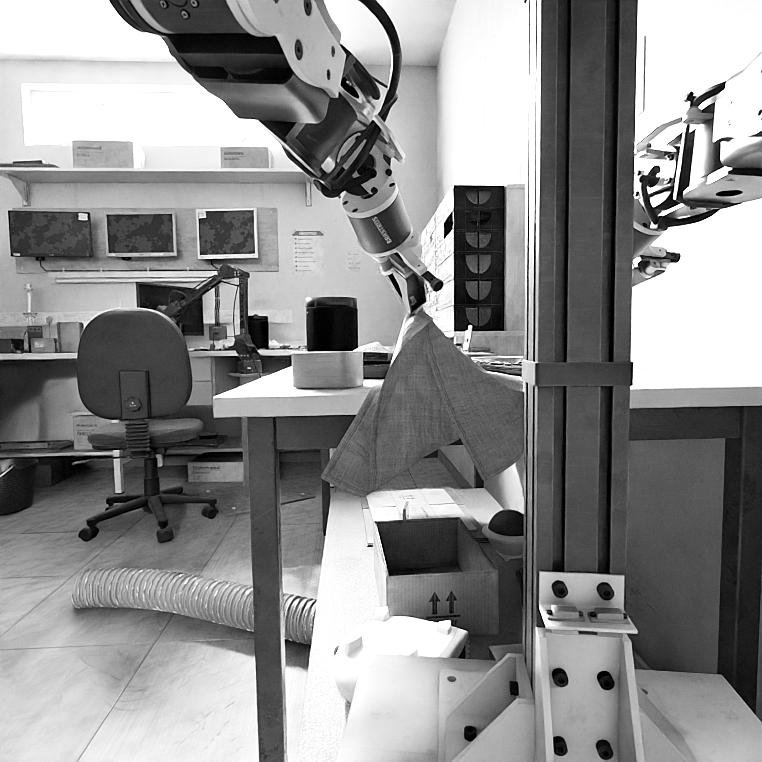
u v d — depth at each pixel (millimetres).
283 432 663
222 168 3189
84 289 3424
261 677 677
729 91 362
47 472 3014
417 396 618
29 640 1438
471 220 1638
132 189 3396
